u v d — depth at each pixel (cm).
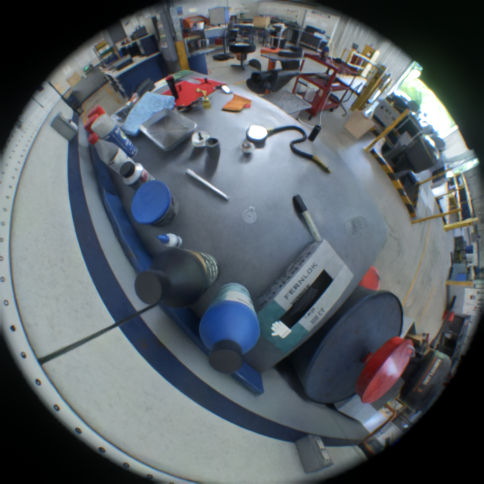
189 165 38.8
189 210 37.4
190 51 191.0
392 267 124.2
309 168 38.9
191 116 41.3
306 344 44.7
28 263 5.2
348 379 34.2
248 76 158.1
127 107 34.6
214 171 38.5
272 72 62.1
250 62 56.5
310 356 38.7
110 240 26.3
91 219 22.9
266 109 41.8
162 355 18.0
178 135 39.0
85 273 15.0
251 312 18.5
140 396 8.8
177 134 39.1
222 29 102.7
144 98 34.3
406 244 127.3
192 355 24.0
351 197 38.1
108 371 8.4
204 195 37.8
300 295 27.6
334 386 34.2
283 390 36.0
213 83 44.2
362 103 115.9
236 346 12.6
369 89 89.9
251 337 16.0
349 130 142.1
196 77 45.7
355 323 37.5
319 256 28.4
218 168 38.6
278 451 8.2
